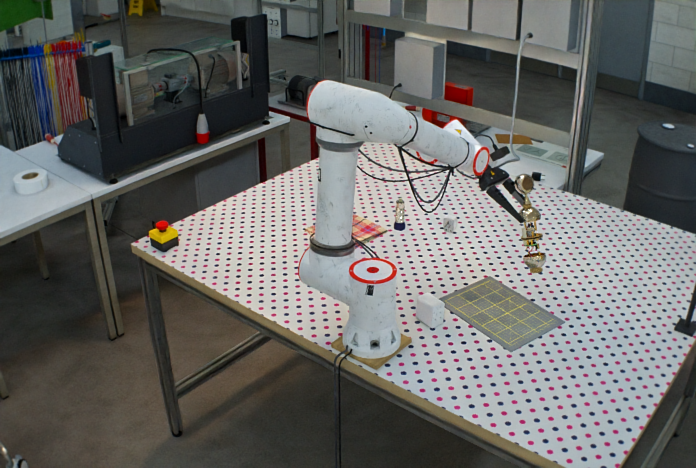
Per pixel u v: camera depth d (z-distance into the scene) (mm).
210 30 9027
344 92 1636
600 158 3304
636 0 6204
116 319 3262
